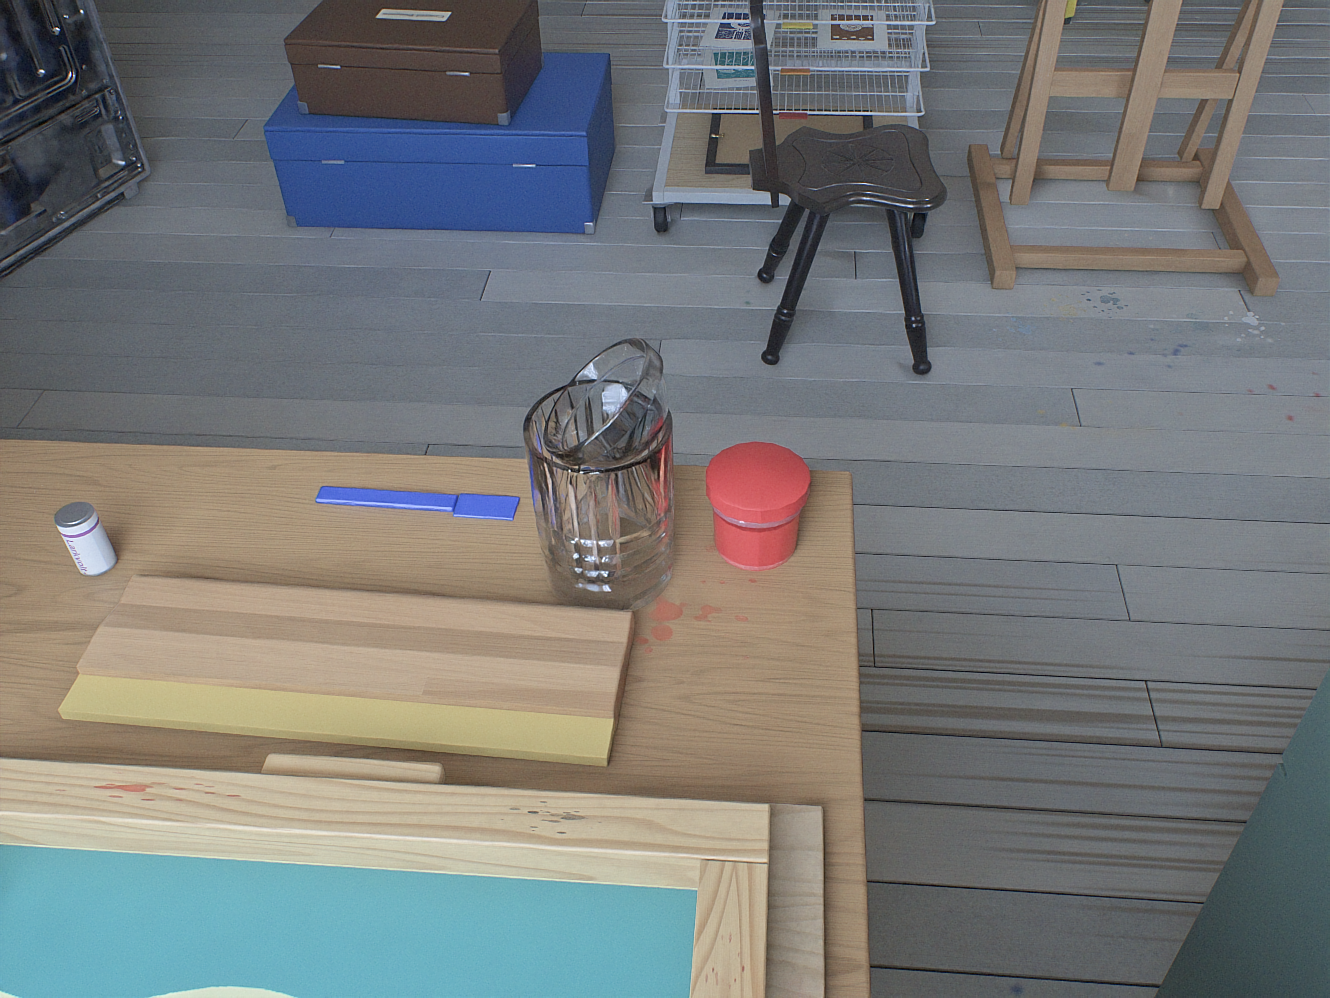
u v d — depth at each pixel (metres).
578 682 0.744
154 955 0.623
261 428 2.314
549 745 0.721
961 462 2.196
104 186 2.883
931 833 1.643
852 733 0.742
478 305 2.604
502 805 0.647
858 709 0.756
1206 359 2.404
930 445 2.232
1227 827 1.640
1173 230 2.766
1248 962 0.967
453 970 0.613
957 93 3.305
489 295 2.632
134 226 2.883
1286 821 0.909
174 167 3.097
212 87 3.445
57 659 0.801
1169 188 2.901
